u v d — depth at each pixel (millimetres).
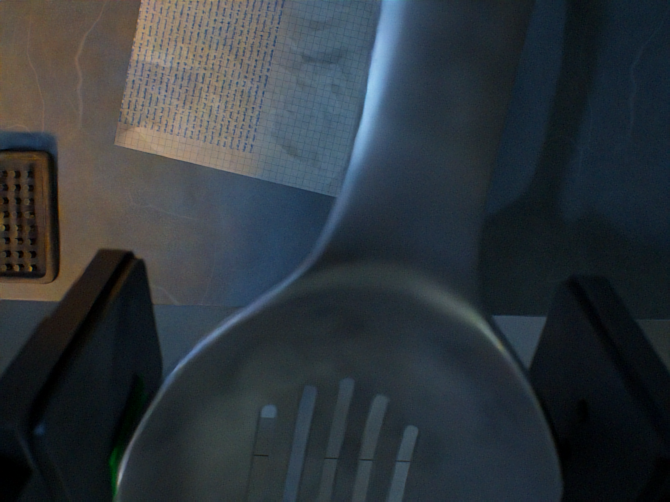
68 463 69
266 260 400
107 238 402
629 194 385
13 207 398
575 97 378
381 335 103
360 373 110
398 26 68
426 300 84
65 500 70
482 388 99
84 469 74
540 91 379
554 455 87
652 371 73
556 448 87
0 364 1348
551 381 96
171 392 86
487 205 389
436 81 70
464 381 102
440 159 73
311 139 388
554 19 373
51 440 64
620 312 84
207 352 85
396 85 70
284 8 378
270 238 398
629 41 373
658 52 373
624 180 384
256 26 380
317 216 395
